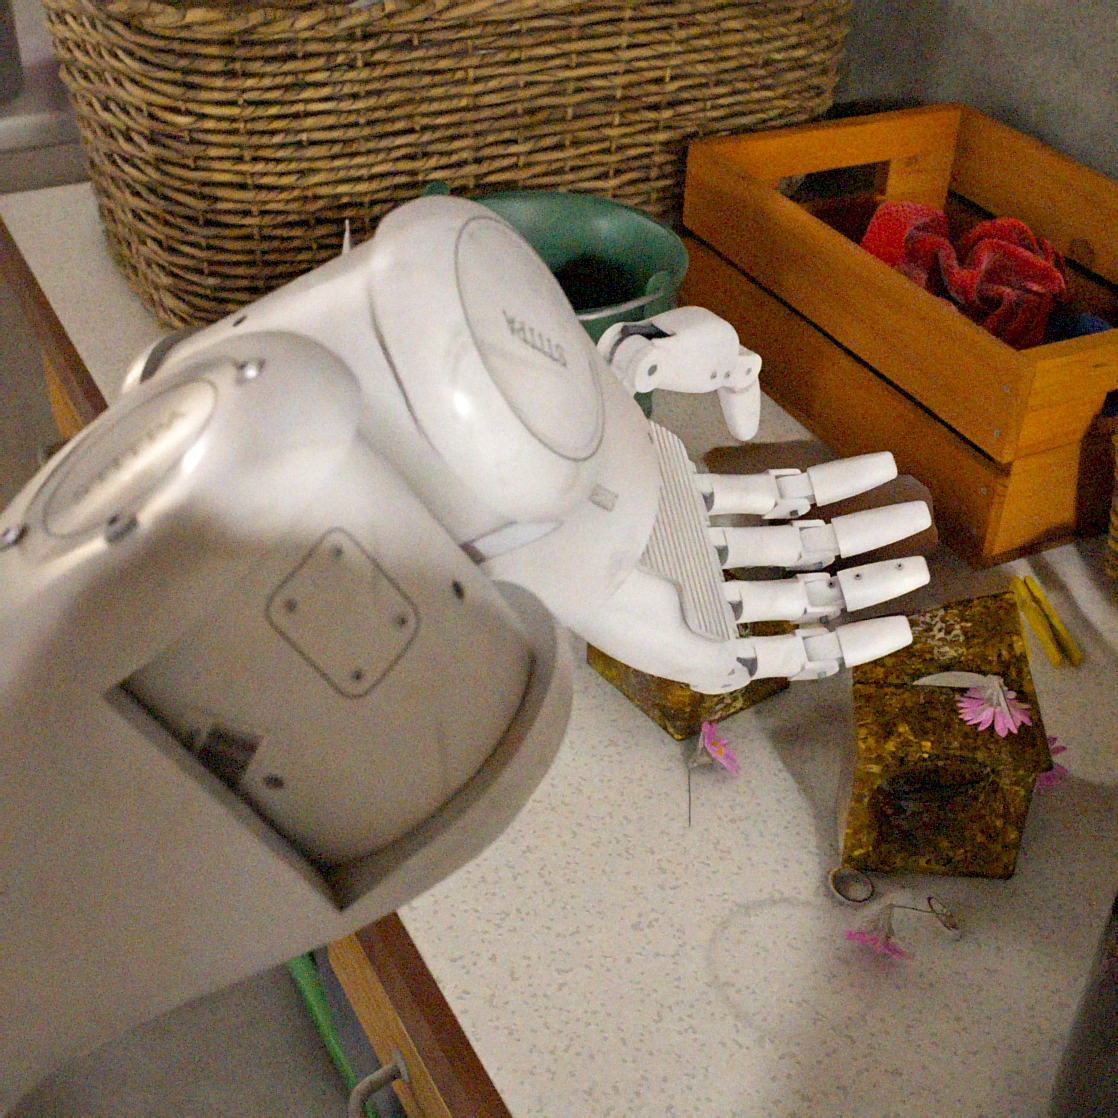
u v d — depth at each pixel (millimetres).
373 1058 1183
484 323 334
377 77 1008
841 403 1030
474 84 1042
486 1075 643
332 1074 1671
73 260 1248
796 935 710
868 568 538
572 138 1105
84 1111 1624
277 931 300
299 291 351
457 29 1014
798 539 543
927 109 1198
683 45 1103
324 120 1007
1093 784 798
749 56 1138
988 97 1220
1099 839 766
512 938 702
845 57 1362
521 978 684
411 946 696
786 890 731
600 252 1022
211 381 301
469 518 349
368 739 296
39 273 1227
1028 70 1175
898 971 695
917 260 1090
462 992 677
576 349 373
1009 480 911
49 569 277
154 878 287
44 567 280
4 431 1554
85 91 1114
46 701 269
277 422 276
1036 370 872
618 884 731
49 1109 1624
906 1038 666
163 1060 1678
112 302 1191
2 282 1474
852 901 723
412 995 675
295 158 1016
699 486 535
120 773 276
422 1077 795
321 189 1037
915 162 1210
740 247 1096
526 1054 652
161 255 1076
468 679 307
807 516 899
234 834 288
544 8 1033
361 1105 800
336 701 291
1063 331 1073
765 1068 651
